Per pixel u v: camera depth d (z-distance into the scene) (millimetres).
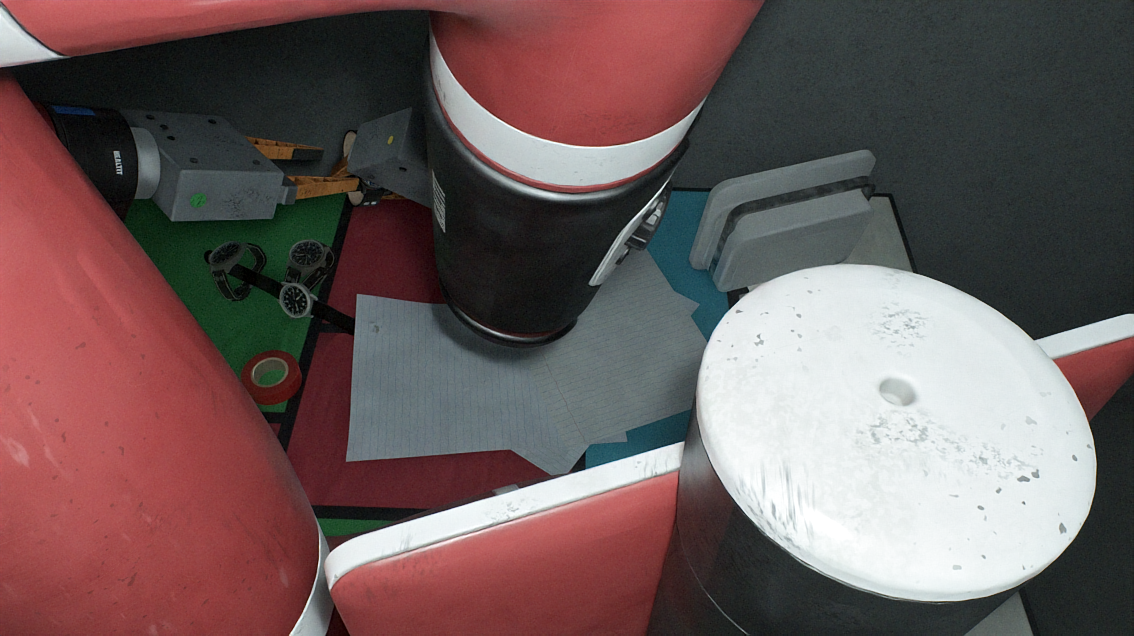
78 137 583
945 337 186
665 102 216
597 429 910
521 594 233
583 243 300
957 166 1382
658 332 999
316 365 963
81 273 186
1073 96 1269
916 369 180
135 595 222
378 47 1280
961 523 158
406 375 952
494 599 230
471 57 212
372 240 1093
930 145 1353
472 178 268
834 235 998
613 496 218
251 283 1014
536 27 174
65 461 187
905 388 181
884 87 1277
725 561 190
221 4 130
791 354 183
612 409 927
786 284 198
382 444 896
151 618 231
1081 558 1606
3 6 119
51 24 123
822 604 172
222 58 1313
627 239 335
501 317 407
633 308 1022
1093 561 1603
